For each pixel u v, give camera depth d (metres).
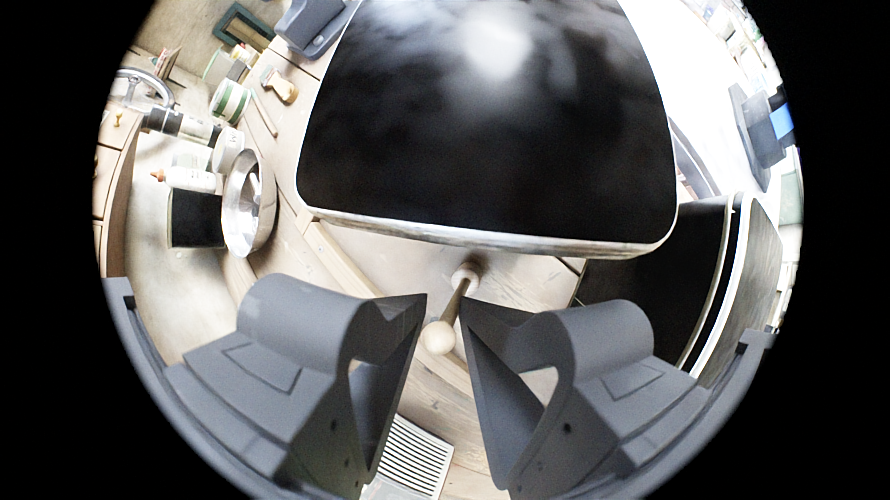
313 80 0.236
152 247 0.116
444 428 0.151
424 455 0.111
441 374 0.148
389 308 0.050
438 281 0.171
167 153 0.242
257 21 0.755
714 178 0.114
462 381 0.144
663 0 0.127
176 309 0.116
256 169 0.229
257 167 0.229
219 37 0.573
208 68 0.469
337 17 0.231
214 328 0.173
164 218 0.177
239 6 0.533
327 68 0.051
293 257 0.210
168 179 0.164
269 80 0.255
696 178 0.147
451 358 0.153
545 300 0.151
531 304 0.153
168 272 0.137
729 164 0.103
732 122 0.097
